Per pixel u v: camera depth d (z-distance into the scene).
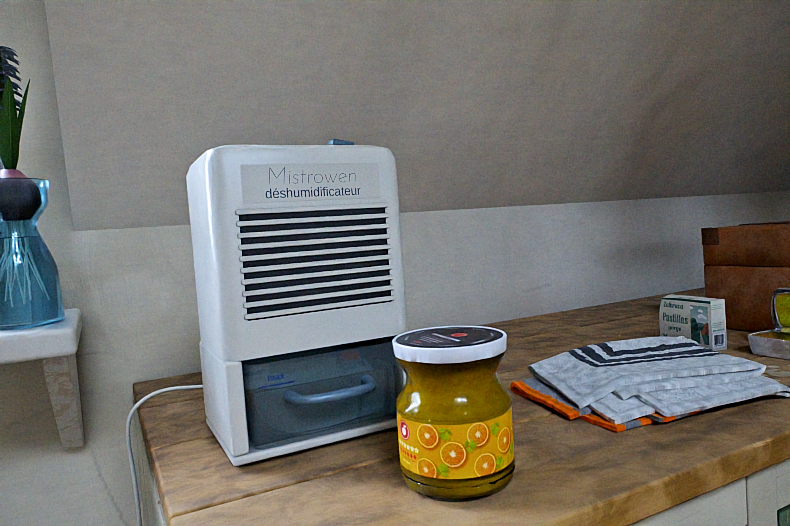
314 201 0.484
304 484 0.428
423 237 1.000
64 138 0.671
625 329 0.915
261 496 0.413
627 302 1.189
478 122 0.907
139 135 0.704
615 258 1.211
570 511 0.362
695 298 0.761
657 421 0.493
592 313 1.085
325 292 0.489
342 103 0.785
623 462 0.427
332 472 0.448
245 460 0.461
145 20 0.618
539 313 1.120
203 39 0.655
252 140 0.770
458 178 0.976
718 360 0.567
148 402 0.684
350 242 0.499
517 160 1.003
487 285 1.063
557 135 0.999
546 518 0.355
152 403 0.678
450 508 0.376
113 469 0.785
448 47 0.790
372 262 0.509
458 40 0.789
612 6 0.853
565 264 1.149
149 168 0.739
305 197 0.480
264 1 0.653
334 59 0.736
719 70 1.050
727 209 1.379
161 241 0.808
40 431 0.745
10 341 0.544
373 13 0.714
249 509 0.395
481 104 0.884
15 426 0.733
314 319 0.486
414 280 0.993
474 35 0.793
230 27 0.658
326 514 0.380
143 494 0.738
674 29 0.935
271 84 0.726
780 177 1.424
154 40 0.636
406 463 0.396
